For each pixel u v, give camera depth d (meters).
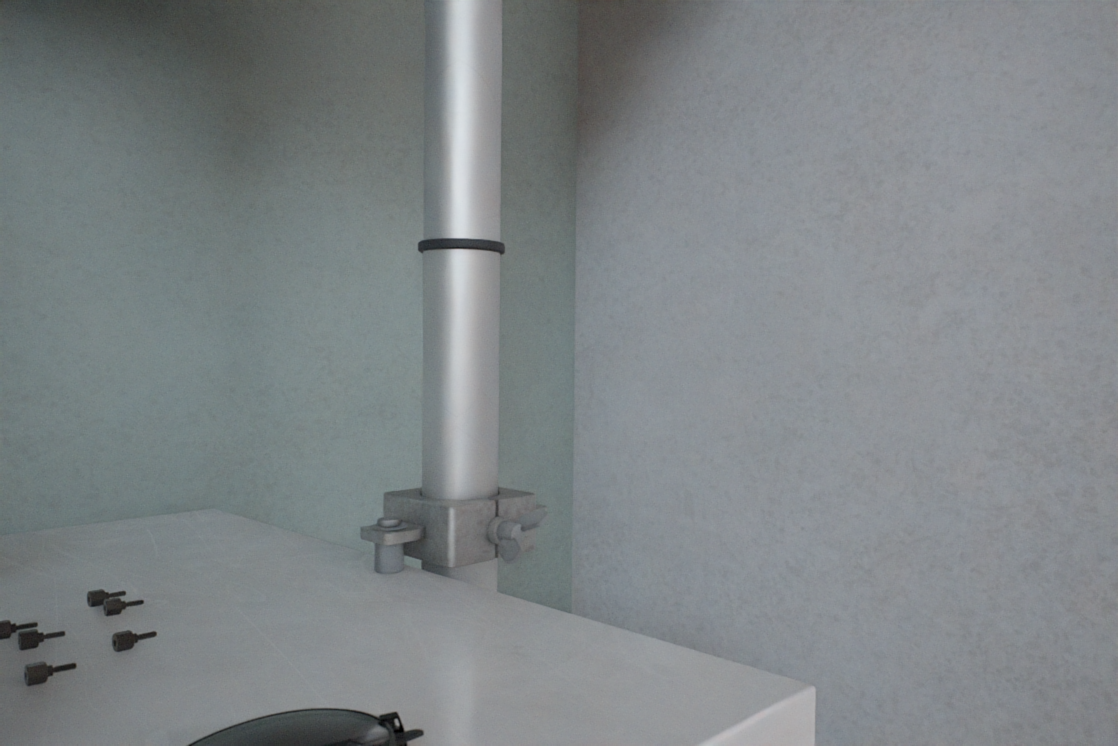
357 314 0.829
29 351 0.637
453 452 0.513
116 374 0.680
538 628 0.402
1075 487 0.682
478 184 0.511
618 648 0.377
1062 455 0.688
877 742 0.793
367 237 0.835
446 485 0.514
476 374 0.514
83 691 0.325
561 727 0.298
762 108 0.864
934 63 0.751
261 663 0.355
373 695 0.324
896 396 0.777
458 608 0.432
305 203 0.788
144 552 0.539
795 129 0.840
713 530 0.910
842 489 0.813
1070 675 0.686
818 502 0.829
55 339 0.649
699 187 0.916
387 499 0.530
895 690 0.781
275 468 0.775
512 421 0.972
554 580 1.026
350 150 0.819
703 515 0.918
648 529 0.968
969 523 0.736
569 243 1.028
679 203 0.934
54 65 0.644
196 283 0.721
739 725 0.303
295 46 0.778
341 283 0.816
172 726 0.296
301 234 0.787
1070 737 0.686
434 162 0.513
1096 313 0.670
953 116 0.741
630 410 0.983
